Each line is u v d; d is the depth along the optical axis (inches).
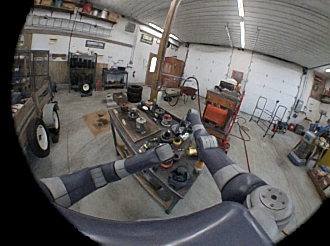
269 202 2.17
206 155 11.25
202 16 111.25
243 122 137.48
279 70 142.76
